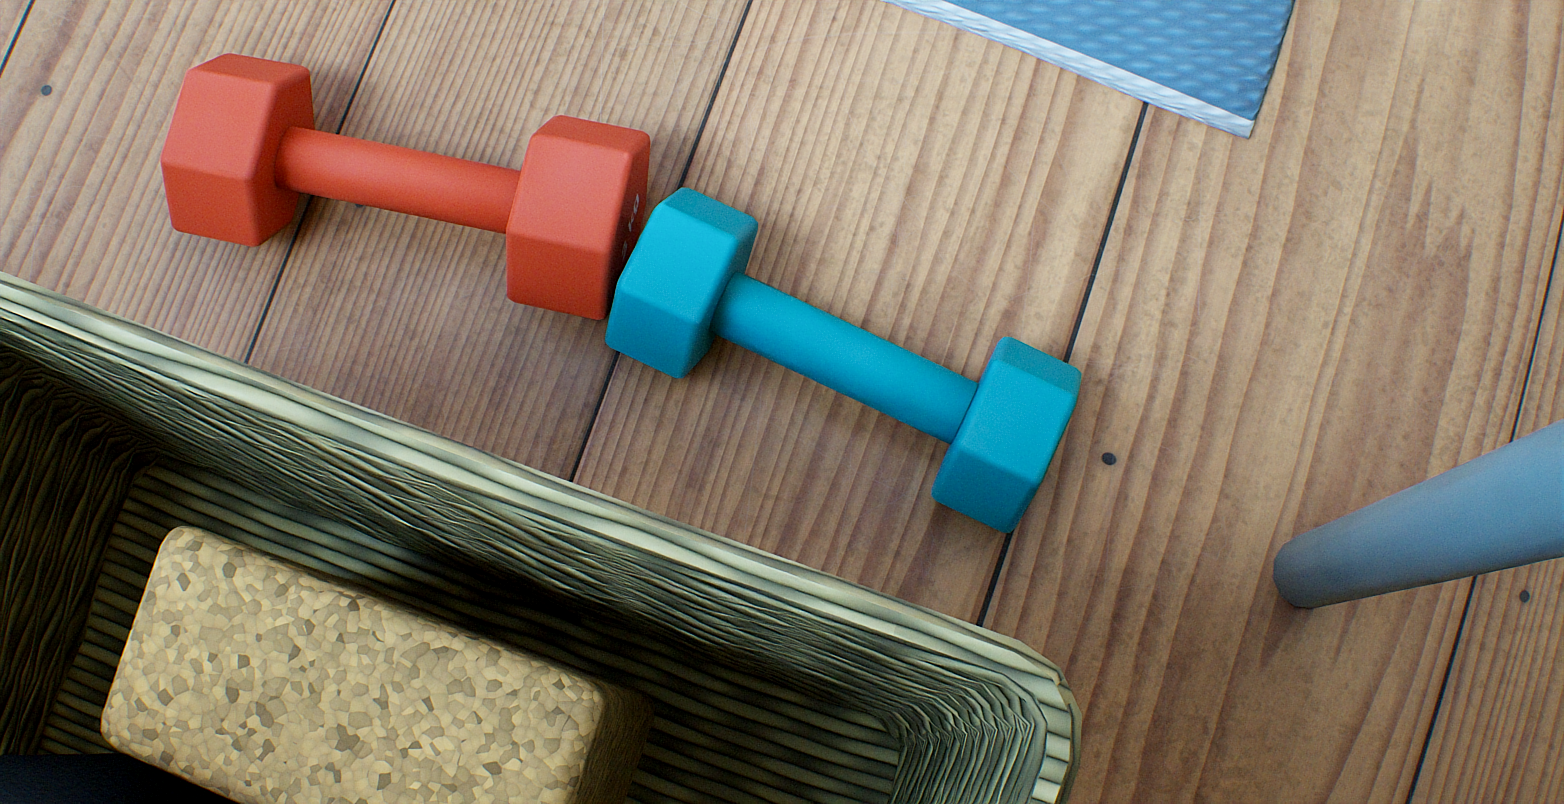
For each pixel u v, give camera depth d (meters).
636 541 0.481
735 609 0.532
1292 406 0.792
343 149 0.765
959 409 0.747
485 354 0.800
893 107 0.817
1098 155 0.812
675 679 0.770
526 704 0.541
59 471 0.713
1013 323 0.800
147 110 0.821
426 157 0.767
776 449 0.792
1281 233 0.805
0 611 0.691
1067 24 0.817
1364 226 0.806
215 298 0.806
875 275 0.804
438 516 0.564
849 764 0.763
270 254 0.809
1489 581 0.778
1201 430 0.791
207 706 0.542
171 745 0.540
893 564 0.783
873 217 0.808
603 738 0.566
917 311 0.801
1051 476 0.788
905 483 0.789
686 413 0.795
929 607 0.780
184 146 0.742
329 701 0.542
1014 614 0.779
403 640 0.545
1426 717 0.768
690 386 0.797
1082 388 0.795
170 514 0.784
